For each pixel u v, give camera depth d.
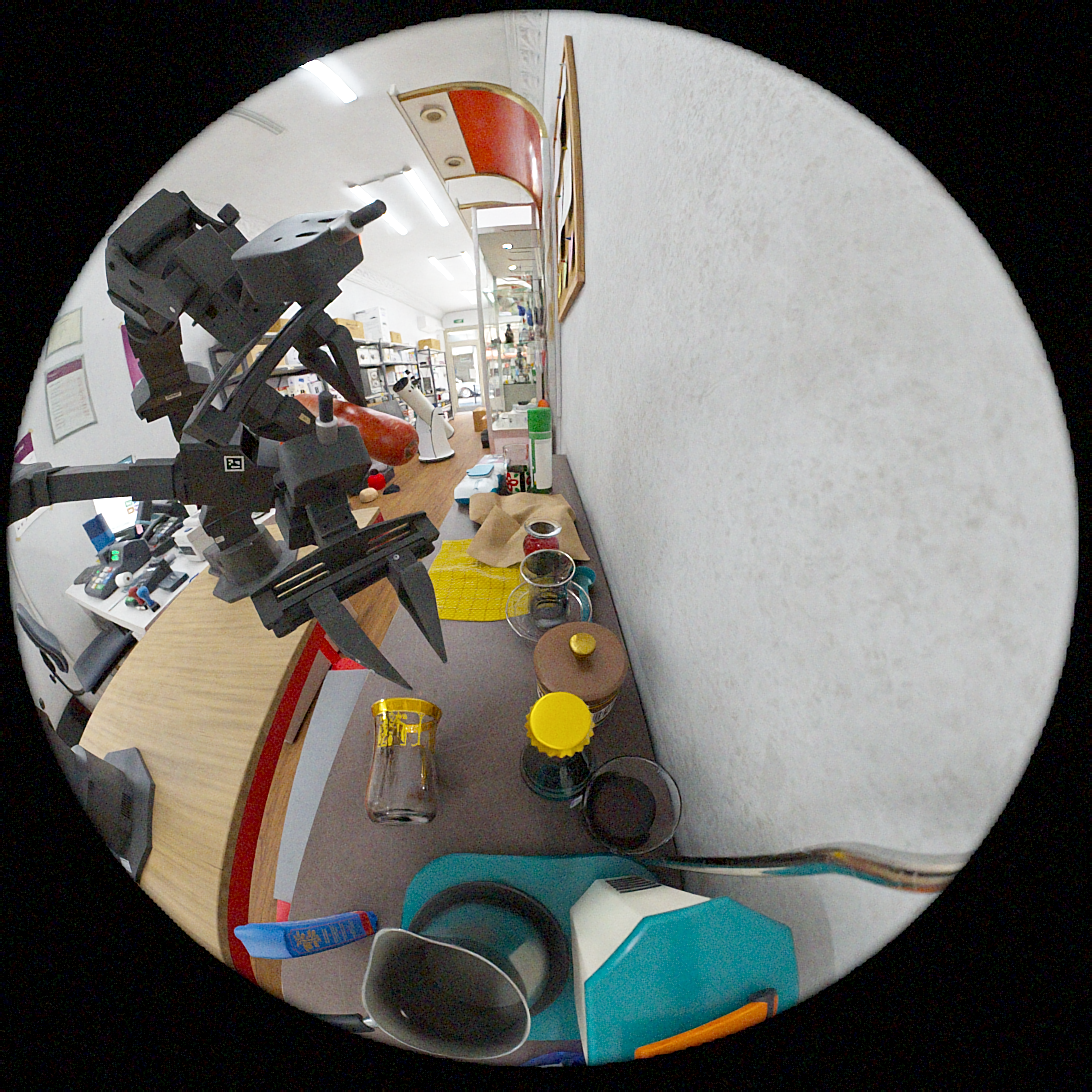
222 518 0.370
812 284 0.058
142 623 0.338
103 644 0.446
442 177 0.937
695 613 0.174
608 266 0.284
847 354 0.056
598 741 0.231
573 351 0.662
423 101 0.364
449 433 3.829
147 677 0.205
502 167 0.895
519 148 0.704
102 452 0.580
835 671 0.068
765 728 0.098
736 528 0.131
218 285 0.066
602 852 0.142
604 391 0.390
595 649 0.218
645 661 0.268
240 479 0.156
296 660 0.304
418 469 3.455
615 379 0.328
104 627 0.376
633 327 0.243
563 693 0.122
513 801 0.187
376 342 3.136
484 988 0.054
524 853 0.151
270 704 0.235
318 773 0.524
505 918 0.089
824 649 0.074
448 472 3.268
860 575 0.062
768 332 0.088
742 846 0.087
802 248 0.055
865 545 0.061
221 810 0.120
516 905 0.110
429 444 3.566
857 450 0.061
